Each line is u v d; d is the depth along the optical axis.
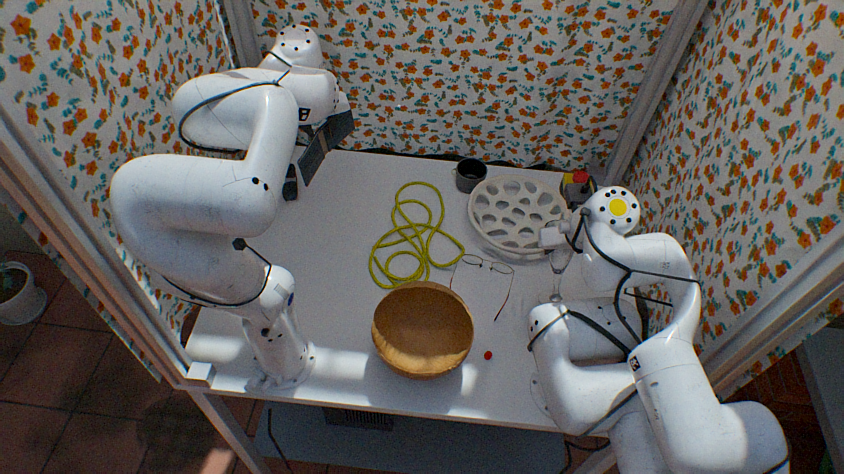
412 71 1.254
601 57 1.181
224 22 1.159
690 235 1.027
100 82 0.761
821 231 0.664
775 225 0.749
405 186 1.382
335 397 1.045
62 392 1.882
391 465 1.570
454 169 1.431
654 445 0.729
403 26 1.163
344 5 1.138
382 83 1.298
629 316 0.825
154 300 0.984
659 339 0.683
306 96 0.789
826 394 1.520
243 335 1.115
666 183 1.167
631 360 0.701
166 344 0.928
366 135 1.429
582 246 0.876
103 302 0.795
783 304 0.647
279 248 1.252
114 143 0.799
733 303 0.833
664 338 0.682
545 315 0.823
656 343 0.681
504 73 1.237
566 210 1.294
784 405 1.784
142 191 0.569
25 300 1.960
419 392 1.059
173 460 1.763
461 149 1.450
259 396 1.050
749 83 0.868
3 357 1.949
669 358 0.667
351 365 1.086
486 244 1.288
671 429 0.635
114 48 0.796
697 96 1.040
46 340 1.996
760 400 1.846
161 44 0.914
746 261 0.807
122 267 0.772
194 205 0.567
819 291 0.606
